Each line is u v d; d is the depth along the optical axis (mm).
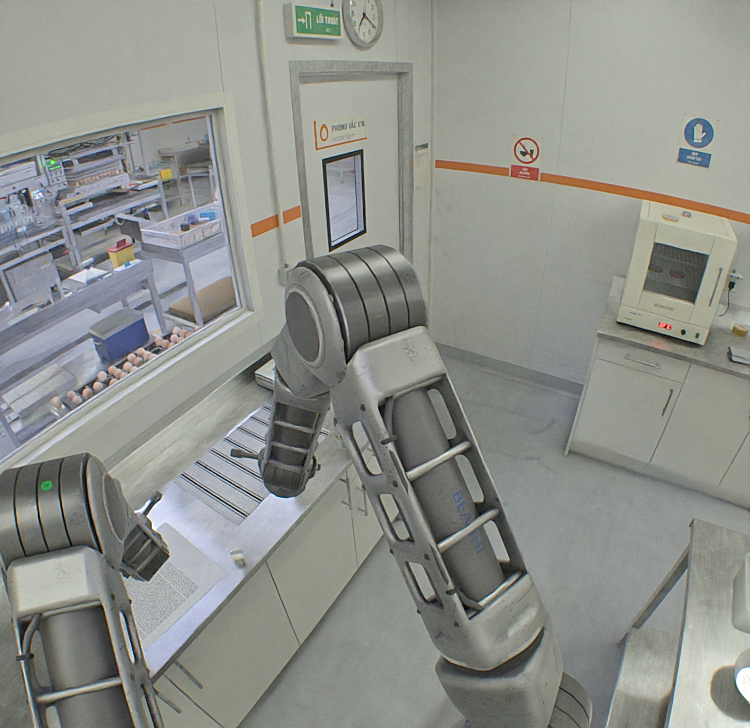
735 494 2275
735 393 1975
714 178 2066
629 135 2205
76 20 911
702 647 937
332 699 1621
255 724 1521
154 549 690
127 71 1097
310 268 380
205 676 1163
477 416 3086
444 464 387
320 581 1683
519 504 2452
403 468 360
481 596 369
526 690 335
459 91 2569
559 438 2874
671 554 2087
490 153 2683
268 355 1966
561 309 2963
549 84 2286
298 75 1684
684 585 1929
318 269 369
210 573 1166
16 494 312
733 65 1732
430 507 377
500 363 3436
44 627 290
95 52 994
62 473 338
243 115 1529
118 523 371
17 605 278
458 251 3157
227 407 1776
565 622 1857
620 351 2228
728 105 1845
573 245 2705
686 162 2107
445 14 2346
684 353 2026
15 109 873
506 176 2708
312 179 2072
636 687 1408
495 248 3000
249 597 1276
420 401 393
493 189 2796
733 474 2167
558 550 2185
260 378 1860
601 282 2723
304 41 1647
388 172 2629
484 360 3501
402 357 382
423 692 1641
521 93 2393
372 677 1701
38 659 900
